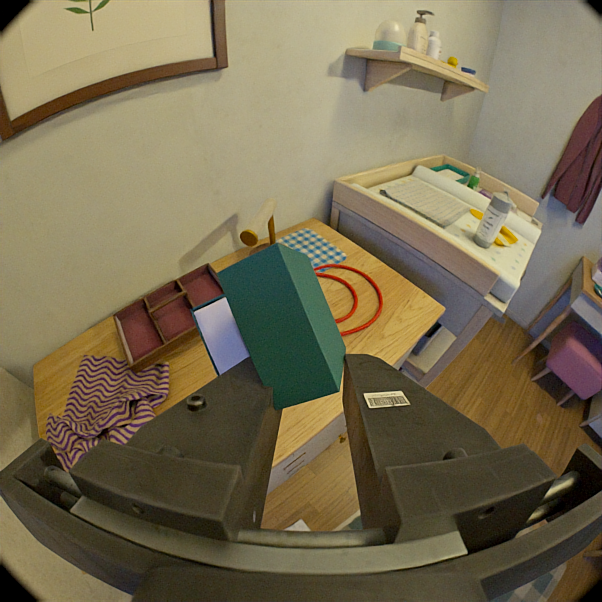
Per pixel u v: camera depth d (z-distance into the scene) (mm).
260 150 552
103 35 192
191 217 545
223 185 549
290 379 83
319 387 81
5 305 310
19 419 314
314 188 747
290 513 886
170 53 285
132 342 417
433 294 664
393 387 83
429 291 671
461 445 52
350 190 712
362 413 69
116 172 370
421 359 935
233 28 318
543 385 1257
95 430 296
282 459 349
